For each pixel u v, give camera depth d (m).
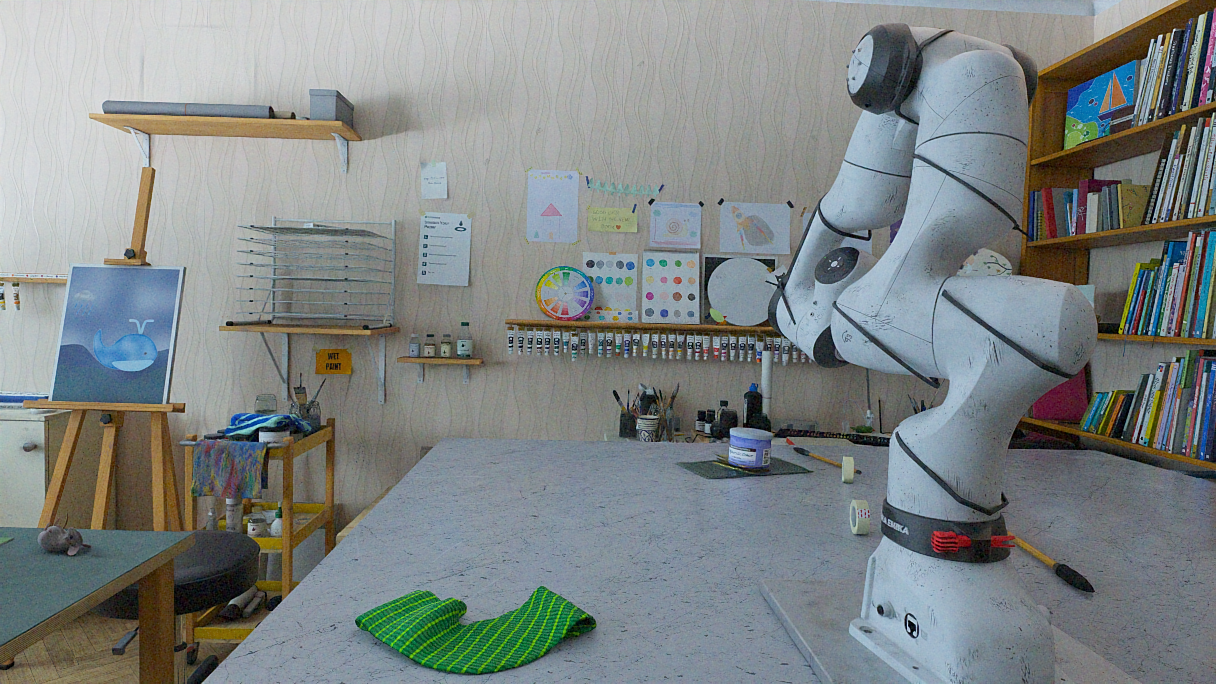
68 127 2.776
